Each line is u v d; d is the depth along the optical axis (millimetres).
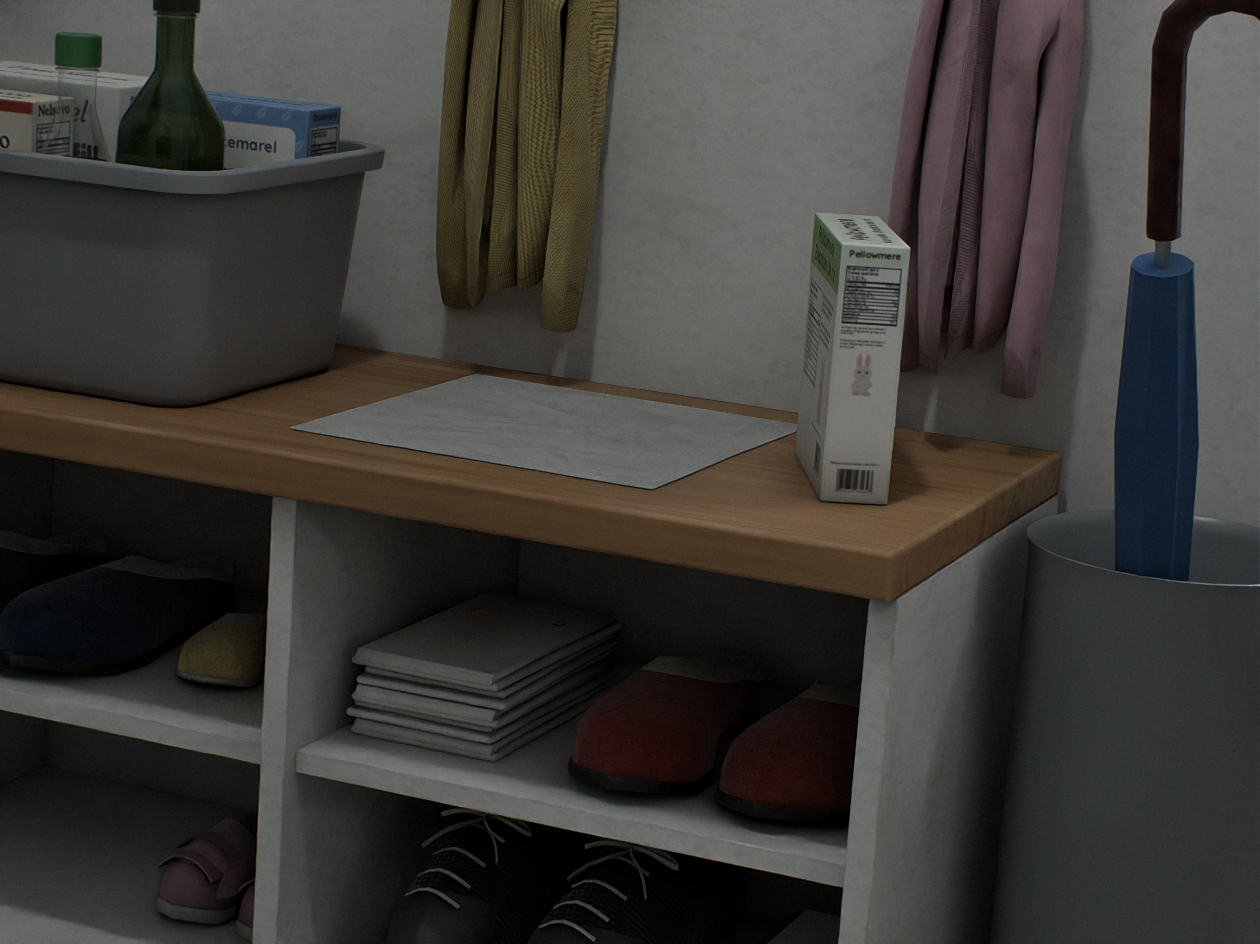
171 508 2492
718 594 2309
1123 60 2139
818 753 1981
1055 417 2203
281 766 2062
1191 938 2006
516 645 2139
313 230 2210
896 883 1953
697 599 2317
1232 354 2144
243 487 2018
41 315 2127
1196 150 2129
